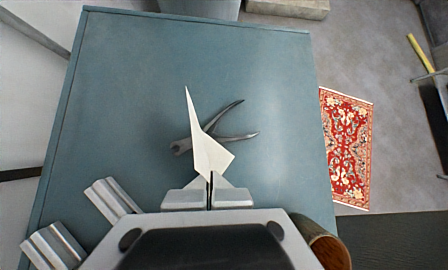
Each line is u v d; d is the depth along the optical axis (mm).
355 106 1493
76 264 194
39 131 259
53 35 279
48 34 270
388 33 1772
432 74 1491
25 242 181
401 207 1340
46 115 270
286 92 303
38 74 256
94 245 213
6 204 219
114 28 286
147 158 245
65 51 269
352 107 1486
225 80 292
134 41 285
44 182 222
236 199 56
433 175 1447
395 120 1527
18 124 231
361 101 1513
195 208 52
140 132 253
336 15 1730
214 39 308
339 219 1246
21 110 234
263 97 294
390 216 1307
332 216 262
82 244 212
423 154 1483
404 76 1664
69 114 245
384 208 1319
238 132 273
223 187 70
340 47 1638
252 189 255
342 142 1392
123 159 241
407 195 1371
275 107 293
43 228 193
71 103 249
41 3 258
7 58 217
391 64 1677
